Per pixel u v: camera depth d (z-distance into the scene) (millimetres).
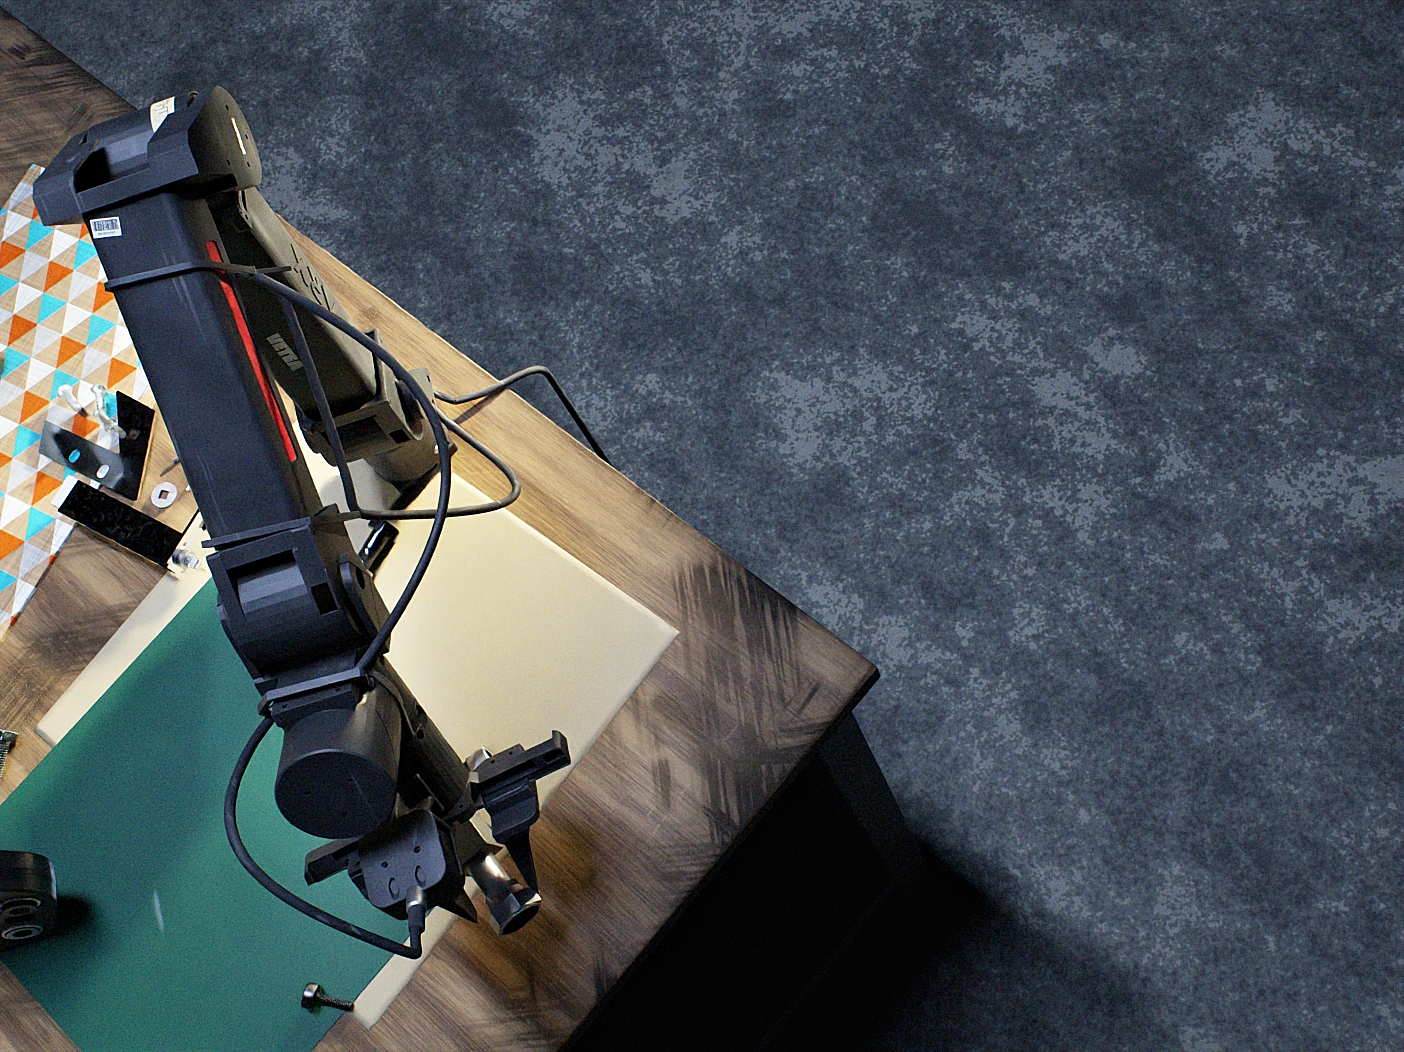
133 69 2543
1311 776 1833
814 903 1684
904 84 2259
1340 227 2059
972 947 1839
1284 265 2056
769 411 2123
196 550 1266
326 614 895
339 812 895
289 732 903
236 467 885
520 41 2415
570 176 2313
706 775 1129
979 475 2036
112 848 1195
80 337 1360
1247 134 2130
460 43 2436
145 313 870
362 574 926
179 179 851
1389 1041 1724
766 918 1688
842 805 1409
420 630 1210
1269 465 1969
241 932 1153
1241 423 1994
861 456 2076
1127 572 1956
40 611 1279
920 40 2280
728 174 2263
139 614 1261
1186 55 2189
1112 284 2093
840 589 2019
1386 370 1982
